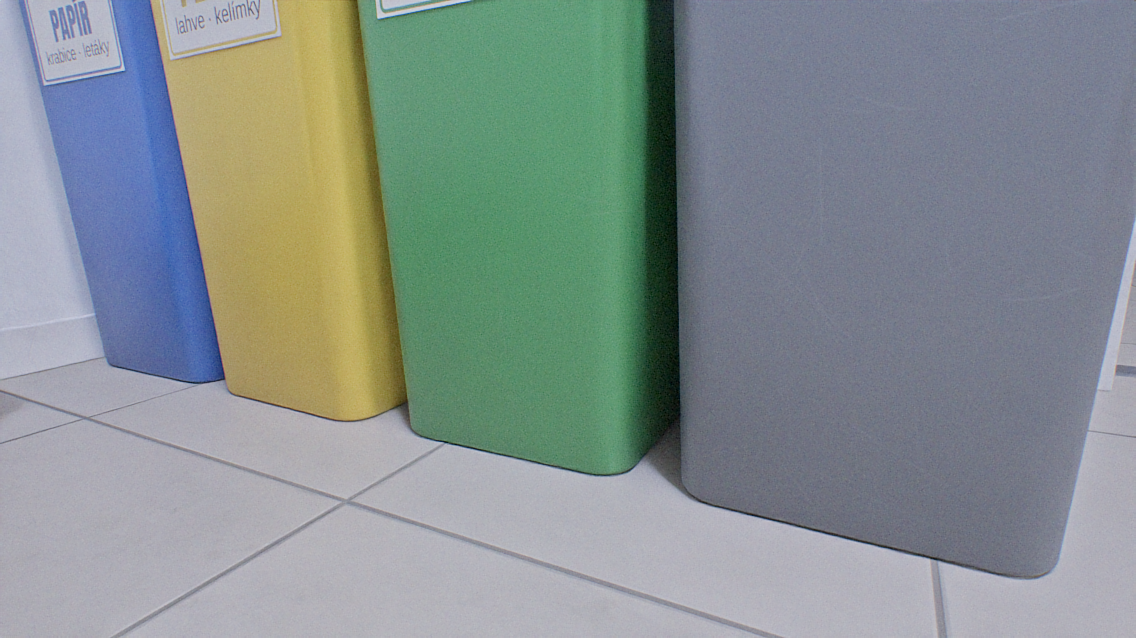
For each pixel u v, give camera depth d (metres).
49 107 0.615
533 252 0.382
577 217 0.362
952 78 0.257
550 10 0.340
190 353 0.606
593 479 0.399
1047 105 0.244
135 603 0.287
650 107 0.363
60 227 0.685
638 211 0.365
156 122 0.550
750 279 0.318
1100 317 0.256
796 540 0.327
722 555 0.315
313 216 0.462
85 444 0.472
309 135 0.445
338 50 0.440
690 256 0.334
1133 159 0.240
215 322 0.564
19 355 0.653
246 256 0.515
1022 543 0.285
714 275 0.327
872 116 0.274
